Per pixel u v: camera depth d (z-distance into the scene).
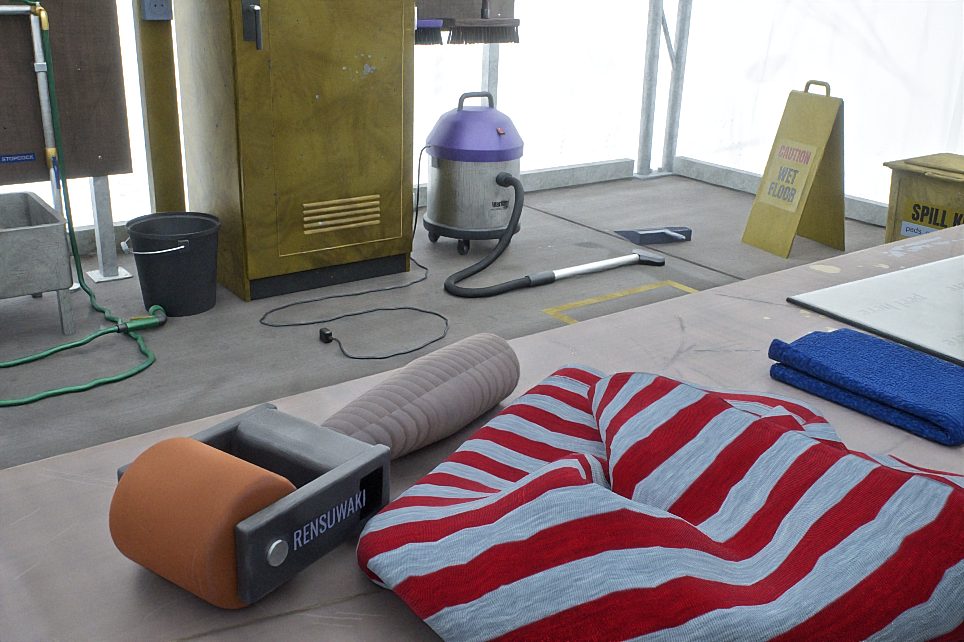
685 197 4.566
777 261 3.608
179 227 2.970
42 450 2.059
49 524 0.325
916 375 0.444
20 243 2.510
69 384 2.374
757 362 0.482
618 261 3.433
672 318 0.538
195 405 2.289
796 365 0.451
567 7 4.399
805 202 3.590
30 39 2.771
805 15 4.313
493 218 3.459
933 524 0.240
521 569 0.250
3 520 0.326
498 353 0.407
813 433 0.326
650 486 0.289
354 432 0.336
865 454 0.369
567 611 0.240
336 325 2.819
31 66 2.784
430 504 0.300
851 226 4.153
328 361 2.566
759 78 4.576
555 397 0.397
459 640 0.255
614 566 0.243
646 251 3.569
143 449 0.376
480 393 0.389
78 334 2.682
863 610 0.228
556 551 0.250
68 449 2.067
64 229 2.574
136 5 2.834
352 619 0.284
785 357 0.454
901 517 0.244
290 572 0.287
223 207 2.977
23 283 2.545
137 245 2.763
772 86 4.526
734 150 4.771
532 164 4.564
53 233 2.553
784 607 0.230
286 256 2.989
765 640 0.226
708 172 4.846
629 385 0.345
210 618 0.282
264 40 2.731
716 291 0.586
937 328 0.528
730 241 3.852
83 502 0.338
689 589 0.236
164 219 2.948
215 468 0.282
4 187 3.179
